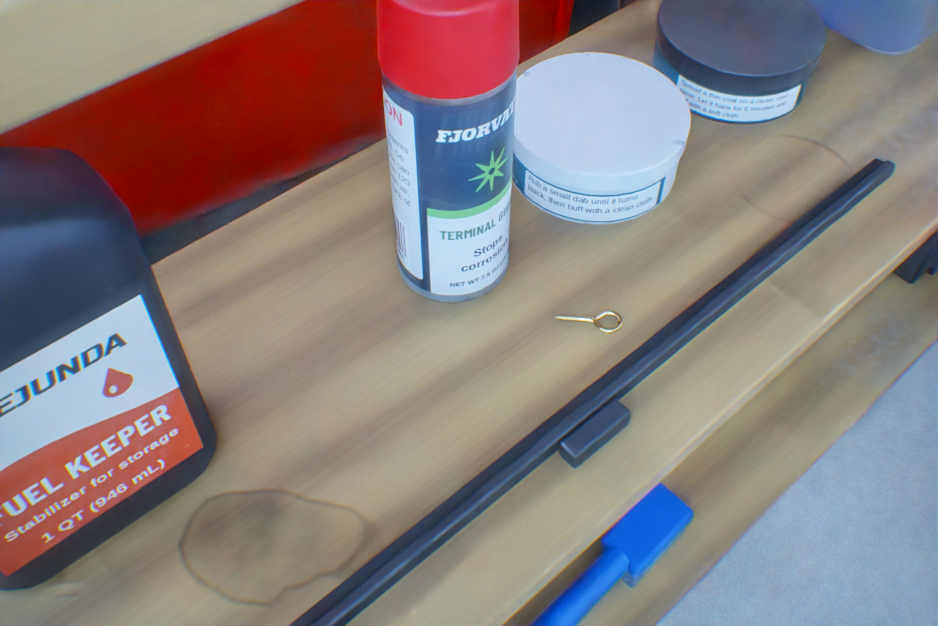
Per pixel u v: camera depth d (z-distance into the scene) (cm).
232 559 42.5
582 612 69.9
